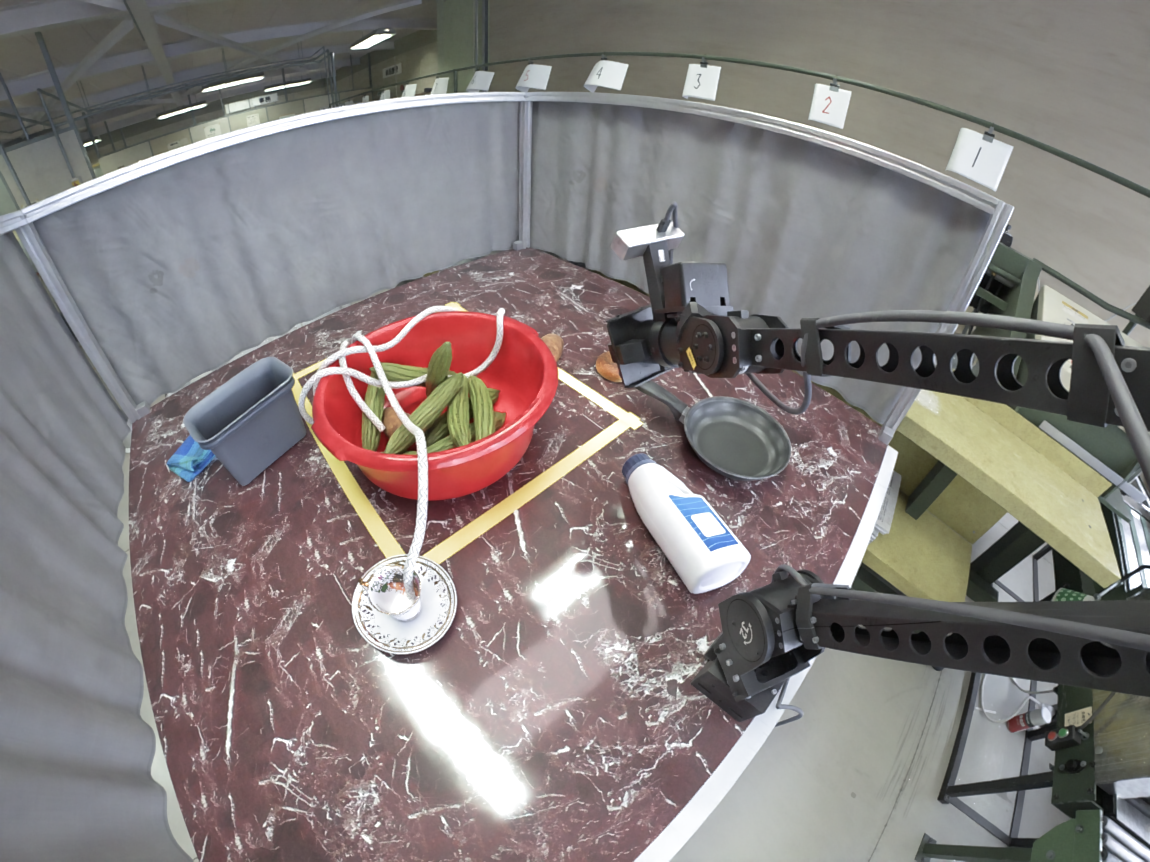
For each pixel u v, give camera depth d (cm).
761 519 61.5
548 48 272.9
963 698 89.1
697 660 45.7
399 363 76.8
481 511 61.2
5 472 25.1
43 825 11.1
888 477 68.8
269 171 71.1
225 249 73.8
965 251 50.1
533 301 109.3
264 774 30.4
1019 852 35.0
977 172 86.4
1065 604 10.6
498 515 60.8
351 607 48.3
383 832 28.7
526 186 123.8
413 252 114.4
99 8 120.9
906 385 18.9
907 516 114.1
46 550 28.0
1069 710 46.8
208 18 232.8
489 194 122.5
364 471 58.6
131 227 53.3
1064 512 56.7
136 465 60.9
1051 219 106.3
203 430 56.4
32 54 133.5
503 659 45.5
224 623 43.0
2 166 145.1
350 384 63.3
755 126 65.8
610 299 112.2
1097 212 87.0
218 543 51.9
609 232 114.5
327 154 78.9
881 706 94.0
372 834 28.3
